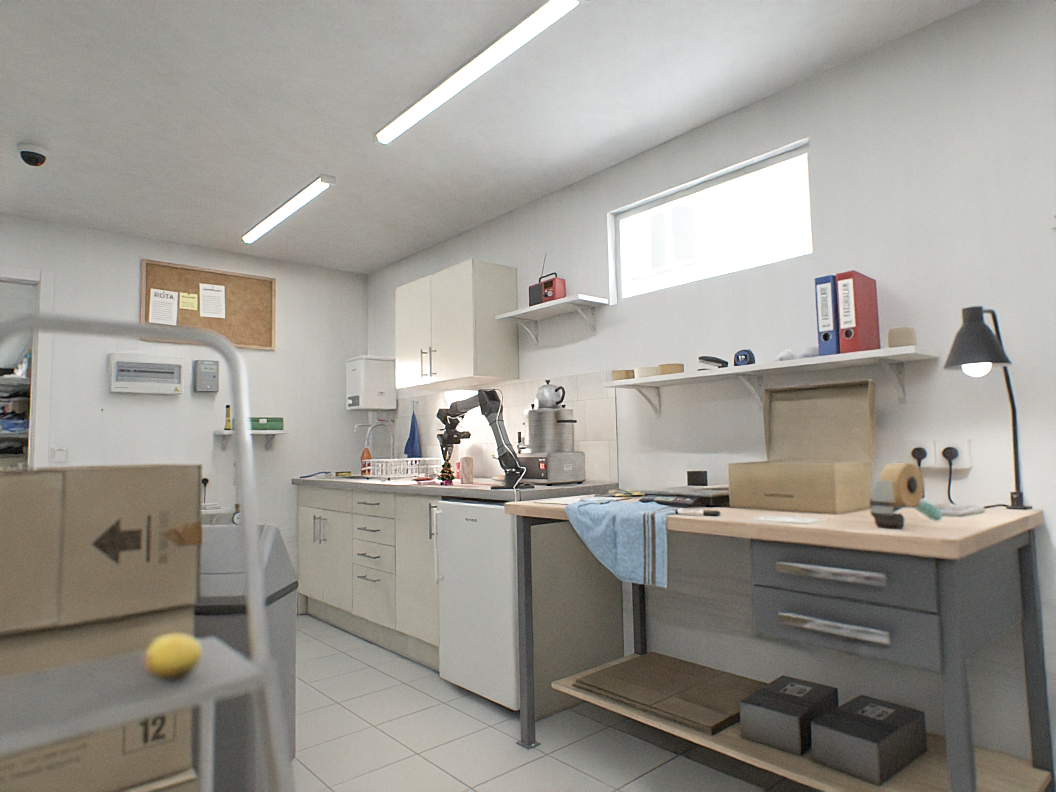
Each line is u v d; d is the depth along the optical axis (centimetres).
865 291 211.9
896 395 215.5
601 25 208.5
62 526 126.4
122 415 386.6
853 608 153.4
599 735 246.7
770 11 203.6
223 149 287.6
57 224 372.5
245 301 436.6
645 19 206.0
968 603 153.2
